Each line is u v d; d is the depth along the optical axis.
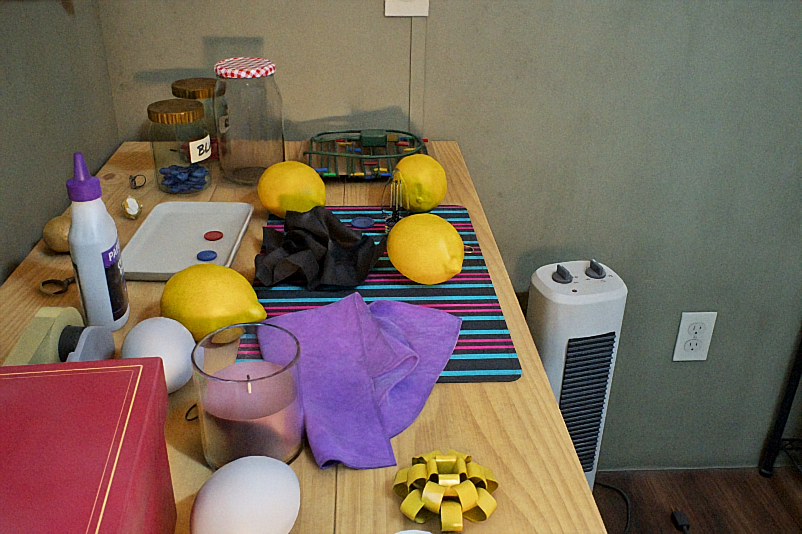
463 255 0.821
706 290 1.483
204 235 0.934
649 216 1.403
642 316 1.503
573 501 0.557
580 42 1.251
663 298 1.486
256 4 1.197
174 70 1.237
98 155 1.179
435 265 0.800
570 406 1.302
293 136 1.298
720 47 1.267
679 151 1.348
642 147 1.340
